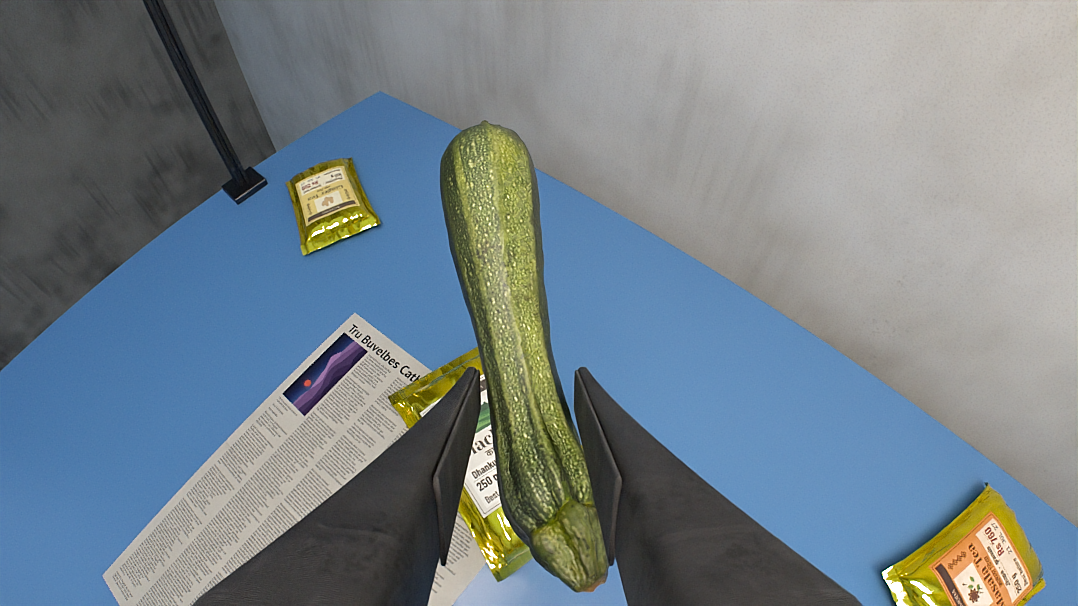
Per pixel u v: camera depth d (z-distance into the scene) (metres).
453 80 0.841
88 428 0.447
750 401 0.485
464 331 0.533
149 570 0.368
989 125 0.341
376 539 0.062
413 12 0.771
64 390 0.473
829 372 0.503
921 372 0.580
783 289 0.676
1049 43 0.259
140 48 1.147
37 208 1.111
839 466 0.440
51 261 1.228
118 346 0.513
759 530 0.062
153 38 1.164
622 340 0.527
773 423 0.470
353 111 0.787
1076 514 0.483
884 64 0.381
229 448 0.447
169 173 1.473
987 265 0.424
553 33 0.631
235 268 0.585
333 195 0.617
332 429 0.465
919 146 0.408
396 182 0.673
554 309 0.550
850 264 0.566
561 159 0.811
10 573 0.341
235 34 1.318
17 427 0.439
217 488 0.422
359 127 0.757
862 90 0.415
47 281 1.242
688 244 0.752
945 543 0.360
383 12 0.818
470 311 0.166
